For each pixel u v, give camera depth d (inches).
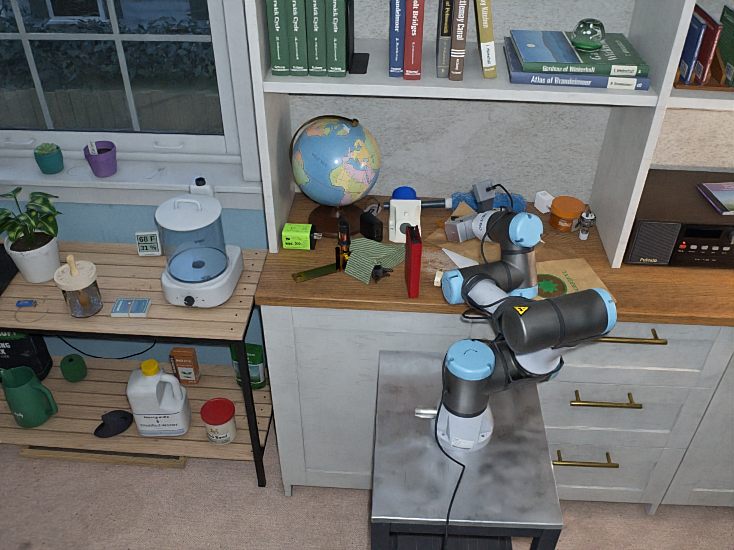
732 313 56.29
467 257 62.01
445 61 52.44
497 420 54.13
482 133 65.69
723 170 66.37
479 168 68.08
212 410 75.85
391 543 64.23
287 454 72.00
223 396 82.88
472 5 58.25
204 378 85.22
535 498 48.42
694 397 62.83
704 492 71.87
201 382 84.68
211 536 73.92
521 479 49.71
